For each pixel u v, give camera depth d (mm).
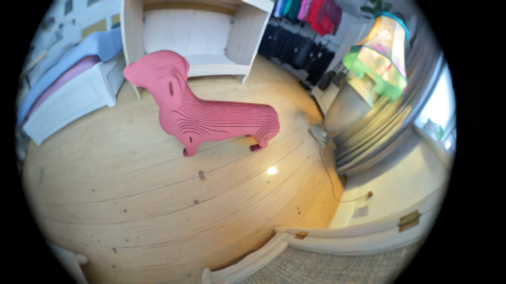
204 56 1038
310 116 1083
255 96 990
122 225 178
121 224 178
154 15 470
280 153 648
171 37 749
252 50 808
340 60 861
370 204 203
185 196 379
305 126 919
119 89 630
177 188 389
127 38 290
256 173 530
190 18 680
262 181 508
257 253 219
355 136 640
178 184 402
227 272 148
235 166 530
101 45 213
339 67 856
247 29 755
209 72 778
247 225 355
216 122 366
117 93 596
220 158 538
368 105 359
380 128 342
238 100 880
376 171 330
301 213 417
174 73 193
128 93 632
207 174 470
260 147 589
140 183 338
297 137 787
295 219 392
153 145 472
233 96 899
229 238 304
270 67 1905
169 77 187
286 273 86
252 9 602
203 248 251
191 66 664
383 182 202
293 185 523
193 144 403
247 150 606
